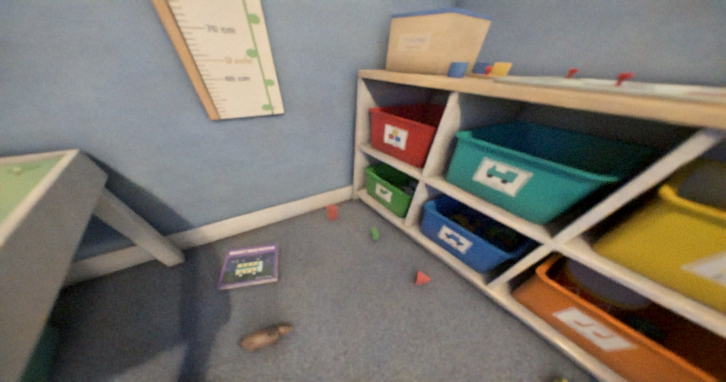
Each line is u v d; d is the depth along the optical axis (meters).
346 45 0.545
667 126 0.408
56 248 0.267
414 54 0.507
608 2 0.416
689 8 0.356
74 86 0.370
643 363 0.362
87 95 0.384
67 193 0.329
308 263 0.676
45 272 0.240
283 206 0.800
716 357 0.350
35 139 0.388
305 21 0.470
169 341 0.485
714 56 0.357
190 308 0.548
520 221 0.422
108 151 0.451
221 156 0.575
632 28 0.407
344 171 0.858
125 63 0.381
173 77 0.424
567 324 0.442
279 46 0.477
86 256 0.573
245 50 0.443
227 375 0.437
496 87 0.342
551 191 0.362
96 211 0.453
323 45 0.519
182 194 0.591
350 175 0.893
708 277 0.268
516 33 0.541
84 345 0.474
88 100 0.389
